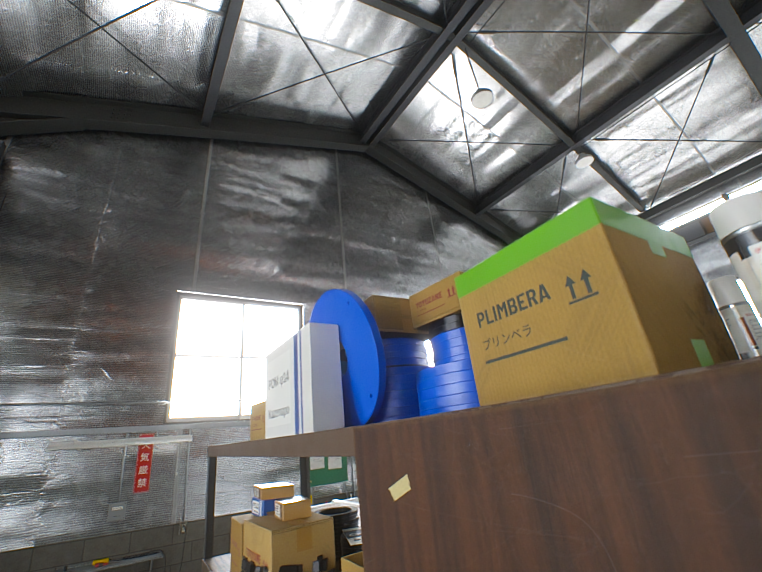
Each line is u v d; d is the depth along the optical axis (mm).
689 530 220
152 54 4776
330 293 925
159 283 4813
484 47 6309
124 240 4773
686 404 232
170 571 3721
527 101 6769
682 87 6267
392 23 5688
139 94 5262
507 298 569
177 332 4786
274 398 999
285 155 6926
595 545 266
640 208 8373
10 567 3113
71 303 4176
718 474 213
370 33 5731
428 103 7384
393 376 955
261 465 4629
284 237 6193
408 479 460
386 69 6583
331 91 6646
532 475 319
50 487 3474
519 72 6561
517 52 6282
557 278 496
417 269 7685
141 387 4246
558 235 501
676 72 5827
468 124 7631
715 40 5447
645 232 523
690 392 232
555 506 297
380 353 772
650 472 244
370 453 540
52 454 3579
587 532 272
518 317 546
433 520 412
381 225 7612
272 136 6598
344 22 5385
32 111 4570
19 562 3156
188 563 3831
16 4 3666
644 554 239
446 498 401
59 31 4084
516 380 536
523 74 6575
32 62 4055
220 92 5778
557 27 5848
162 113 5629
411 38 6105
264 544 1035
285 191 6588
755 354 513
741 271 427
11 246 4052
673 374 246
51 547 3310
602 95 6647
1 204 4147
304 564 1025
